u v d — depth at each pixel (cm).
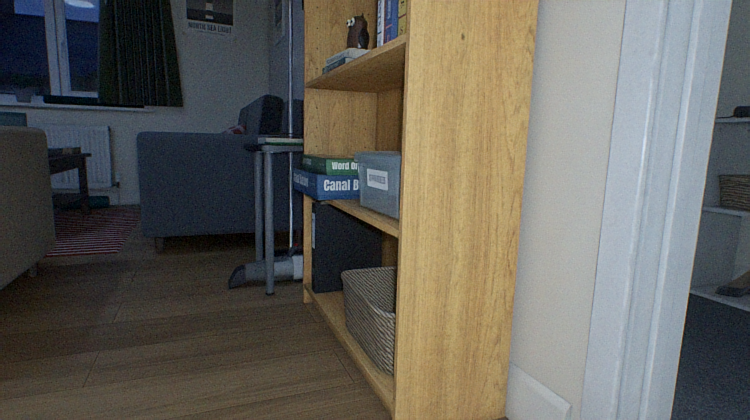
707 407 99.9
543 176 83.6
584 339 75.9
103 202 342.4
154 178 205.6
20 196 148.1
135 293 161.8
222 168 216.1
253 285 174.2
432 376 85.5
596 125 72.1
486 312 88.0
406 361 82.7
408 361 82.9
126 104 351.7
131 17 343.6
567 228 78.6
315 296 142.7
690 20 61.5
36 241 161.0
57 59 346.3
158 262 202.2
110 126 355.5
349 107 151.5
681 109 63.2
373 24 150.0
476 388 90.2
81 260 202.0
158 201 207.7
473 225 83.5
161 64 356.8
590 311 74.5
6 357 113.4
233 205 220.8
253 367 111.8
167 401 96.5
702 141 66.5
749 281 180.7
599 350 71.3
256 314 145.6
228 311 147.4
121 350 118.7
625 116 65.6
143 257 209.8
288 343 125.5
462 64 77.3
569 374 79.3
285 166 227.4
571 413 79.2
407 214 77.9
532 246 87.1
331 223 143.6
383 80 122.0
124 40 345.6
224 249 229.0
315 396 99.9
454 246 82.7
